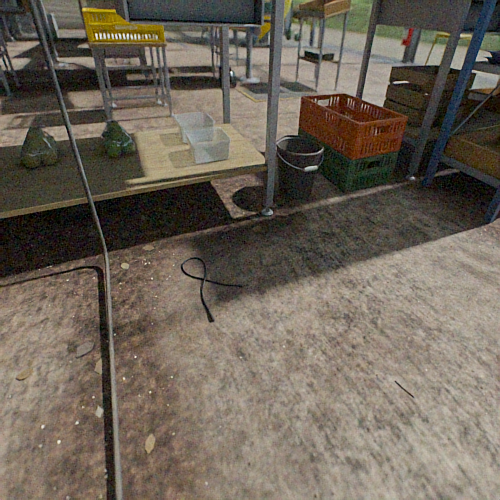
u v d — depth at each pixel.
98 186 1.191
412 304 1.128
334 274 1.236
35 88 3.343
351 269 1.265
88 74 4.095
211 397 0.829
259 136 2.488
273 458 0.724
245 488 0.677
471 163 1.686
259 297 1.120
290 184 1.647
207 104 3.186
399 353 0.963
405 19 1.840
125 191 1.176
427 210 1.675
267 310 1.074
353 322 1.051
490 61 1.540
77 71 4.219
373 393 0.859
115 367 0.883
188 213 1.539
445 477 0.710
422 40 12.287
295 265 1.268
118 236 1.365
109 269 1.198
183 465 0.705
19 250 1.260
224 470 0.701
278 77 1.224
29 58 4.850
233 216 1.537
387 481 0.699
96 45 2.287
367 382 0.883
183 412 0.795
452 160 1.755
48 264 1.204
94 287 1.120
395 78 2.133
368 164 2.070
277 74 1.216
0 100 2.945
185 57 5.728
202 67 4.951
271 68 1.204
